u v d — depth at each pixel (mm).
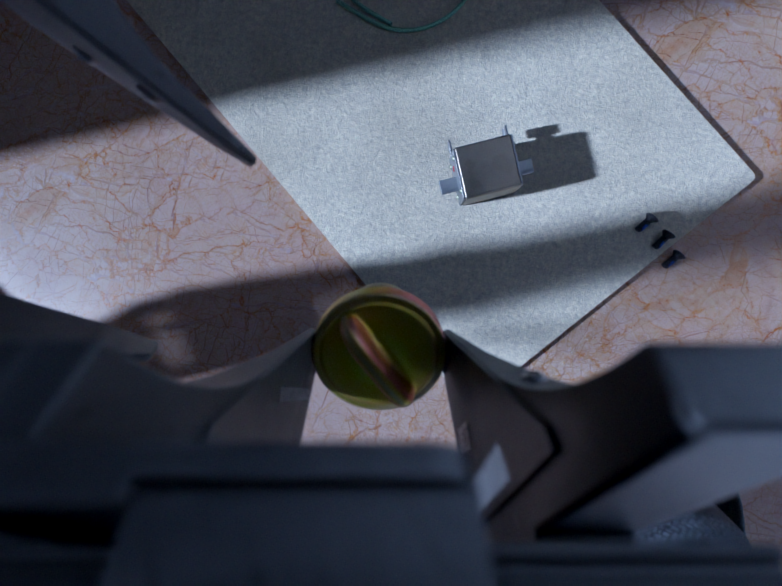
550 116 329
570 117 328
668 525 230
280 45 346
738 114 321
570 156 328
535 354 338
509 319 335
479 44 332
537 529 72
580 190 328
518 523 81
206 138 117
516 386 79
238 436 76
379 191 342
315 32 343
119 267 367
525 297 334
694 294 327
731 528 228
